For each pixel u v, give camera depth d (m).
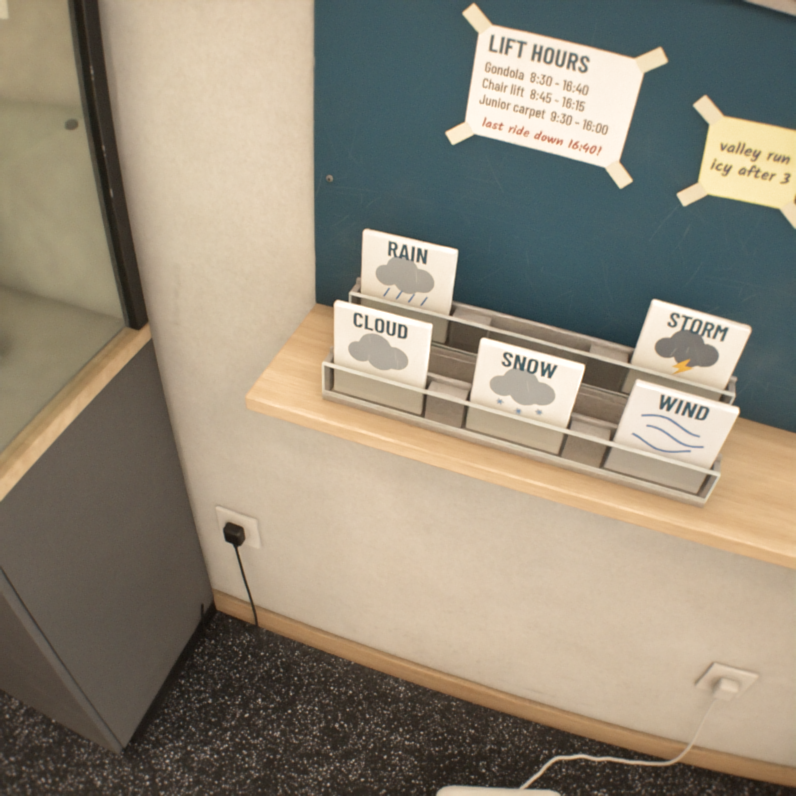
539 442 0.673
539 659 1.218
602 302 0.714
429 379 0.686
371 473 1.036
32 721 1.267
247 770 1.251
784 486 0.670
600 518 0.935
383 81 0.640
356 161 0.706
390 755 1.295
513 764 1.291
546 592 1.081
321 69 0.652
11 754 1.206
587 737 1.336
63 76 0.728
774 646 0.987
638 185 0.621
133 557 1.090
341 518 1.137
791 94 0.517
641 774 1.276
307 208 0.777
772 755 1.201
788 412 0.714
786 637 0.965
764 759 1.219
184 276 0.909
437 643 1.298
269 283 0.868
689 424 0.599
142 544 1.109
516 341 0.708
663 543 0.925
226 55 0.685
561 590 1.065
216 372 1.011
